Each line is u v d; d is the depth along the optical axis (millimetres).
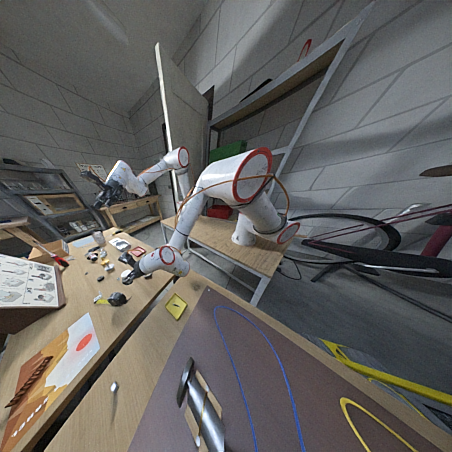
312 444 251
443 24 942
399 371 858
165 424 263
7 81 1677
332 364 320
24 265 628
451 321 1053
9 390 361
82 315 467
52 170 1684
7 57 1678
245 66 1289
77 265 752
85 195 2235
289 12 1120
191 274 564
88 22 1390
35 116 1789
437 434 282
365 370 759
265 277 497
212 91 1477
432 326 1038
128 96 2114
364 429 265
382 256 1082
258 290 558
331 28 1056
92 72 1780
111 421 284
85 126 2089
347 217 1073
